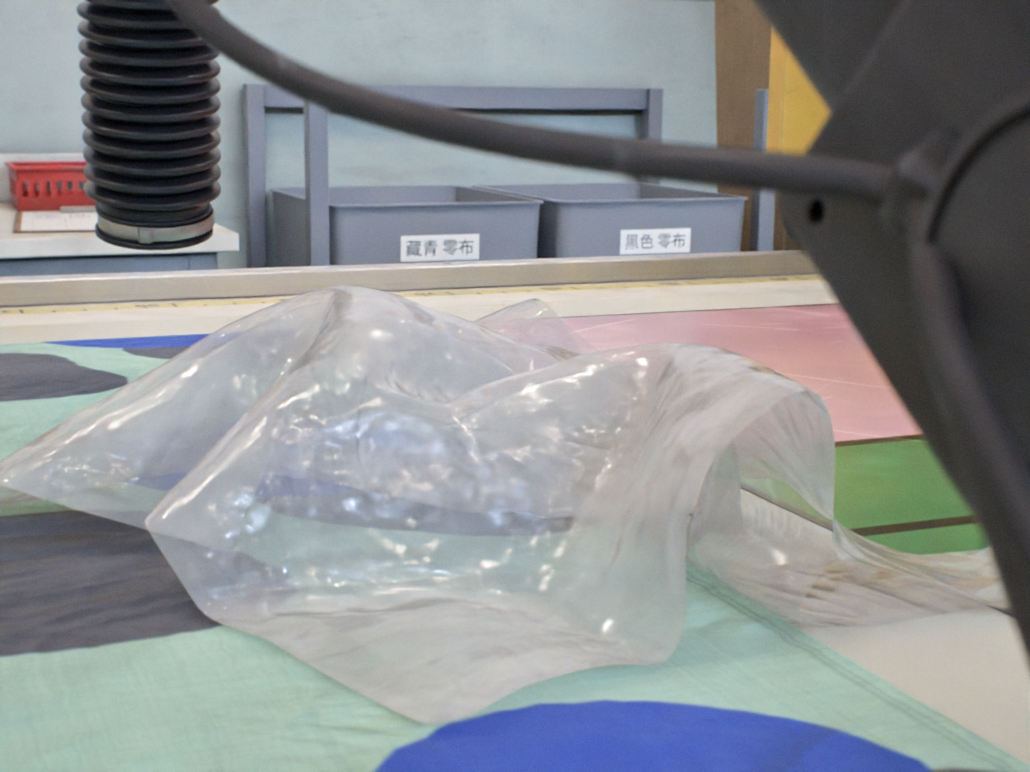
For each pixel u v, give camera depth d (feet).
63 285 3.390
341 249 7.662
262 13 8.770
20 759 1.092
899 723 1.171
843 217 0.540
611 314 3.281
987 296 0.445
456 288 3.751
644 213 8.254
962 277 0.453
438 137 0.594
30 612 1.394
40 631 1.346
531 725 1.160
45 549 1.583
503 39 9.348
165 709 1.182
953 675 1.277
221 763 1.089
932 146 0.485
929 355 0.437
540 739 1.135
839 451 2.058
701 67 9.892
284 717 1.169
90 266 6.661
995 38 0.474
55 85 8.419
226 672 1.257
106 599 1.432
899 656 1.318
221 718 1.166
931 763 1.102
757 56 9.066
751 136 9.186
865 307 0.534
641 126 9.809
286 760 1.095
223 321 3.134
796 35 0.580
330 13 8.917
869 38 0.545
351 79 9.038
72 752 1.104
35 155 8.351
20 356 2.692
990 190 0.441
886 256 0.523
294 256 8.417
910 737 1.146
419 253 7.816
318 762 1.092
